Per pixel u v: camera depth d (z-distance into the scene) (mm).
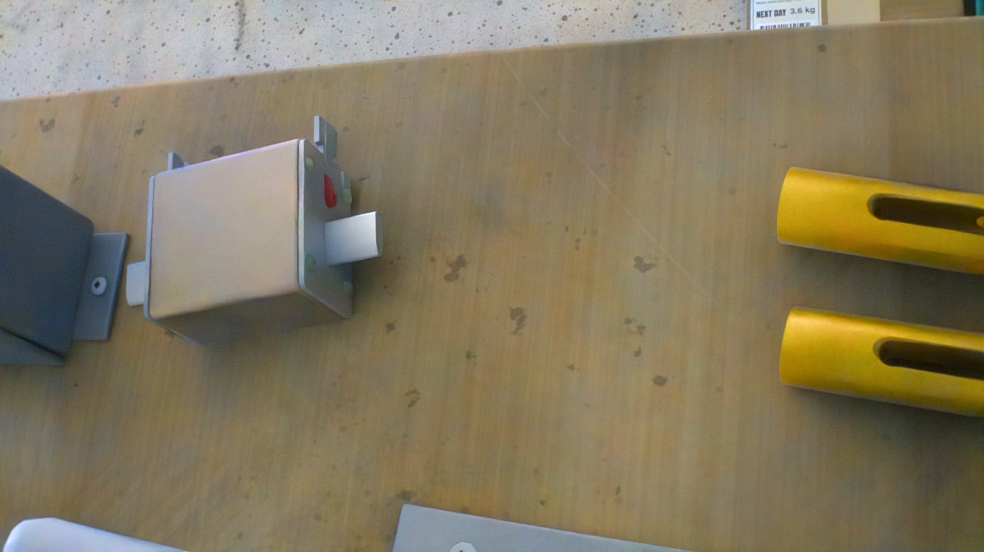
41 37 1821
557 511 309
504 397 325
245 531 339
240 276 331
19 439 378
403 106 367
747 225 316
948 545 273
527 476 315
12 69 1822
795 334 283
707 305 313
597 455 311
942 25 314
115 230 391
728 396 303
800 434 294
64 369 381
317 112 377
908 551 276
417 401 333
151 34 1736
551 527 309
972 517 273
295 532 334
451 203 350
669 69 339
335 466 336
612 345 319
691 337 312
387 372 340
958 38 312
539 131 347
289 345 354
